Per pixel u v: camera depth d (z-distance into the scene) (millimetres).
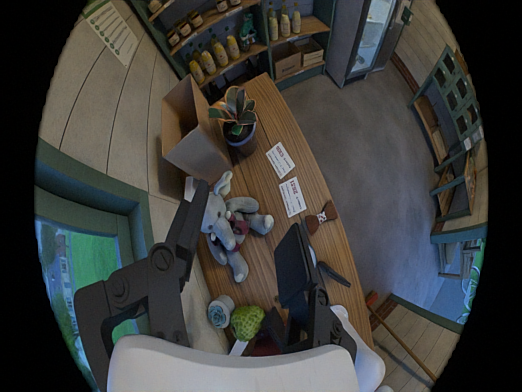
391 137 1286
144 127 416
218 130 524
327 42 1159
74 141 100
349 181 1318
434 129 965
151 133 457
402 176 1186
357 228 1226
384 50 1055
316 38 1283
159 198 422
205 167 456
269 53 1107
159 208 407
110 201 223
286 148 539
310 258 80
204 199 70
